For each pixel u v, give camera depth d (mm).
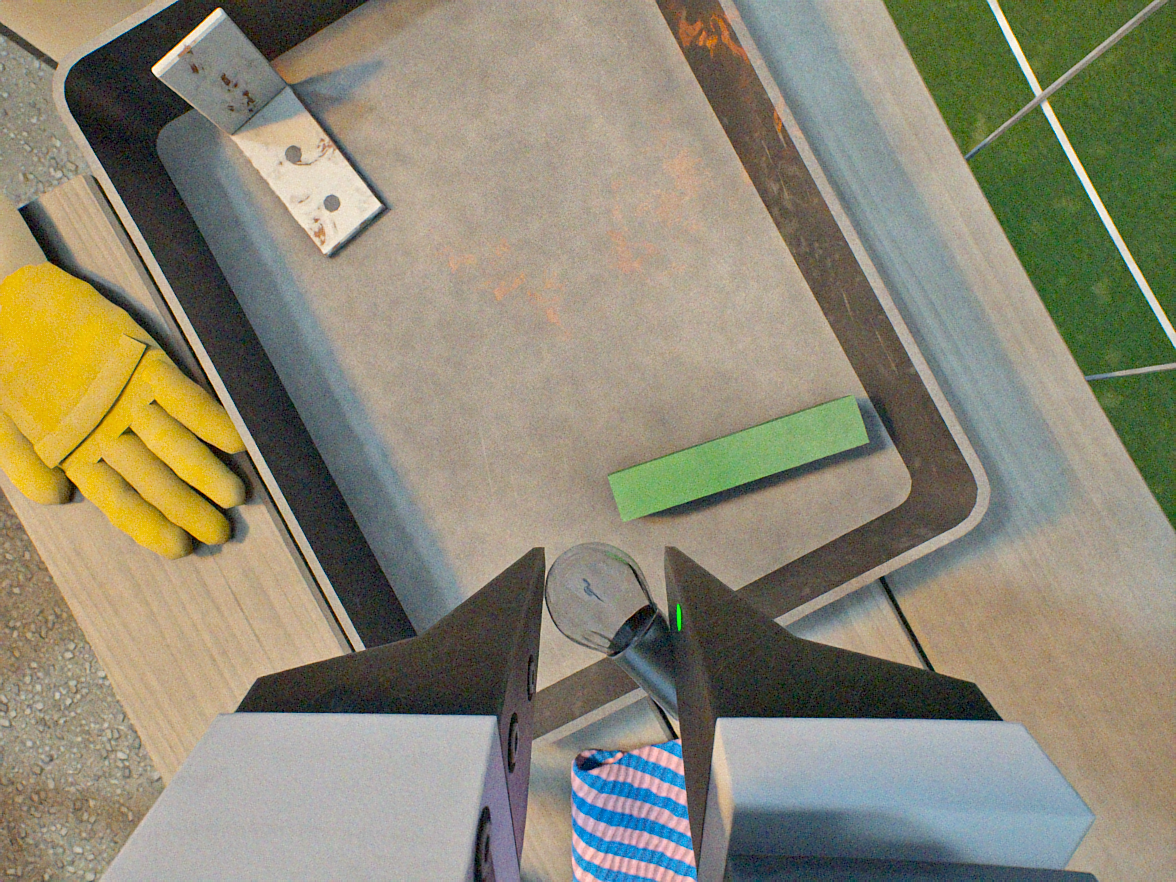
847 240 265
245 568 340
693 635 94
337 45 323
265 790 66
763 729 71
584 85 316
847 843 66
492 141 320
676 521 319
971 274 310
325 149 320
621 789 315
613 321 318
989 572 314
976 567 315
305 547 285
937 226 311
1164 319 295
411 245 324
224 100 304
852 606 319
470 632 96
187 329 286
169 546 325
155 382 324
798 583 290
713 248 314
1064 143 295
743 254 313
